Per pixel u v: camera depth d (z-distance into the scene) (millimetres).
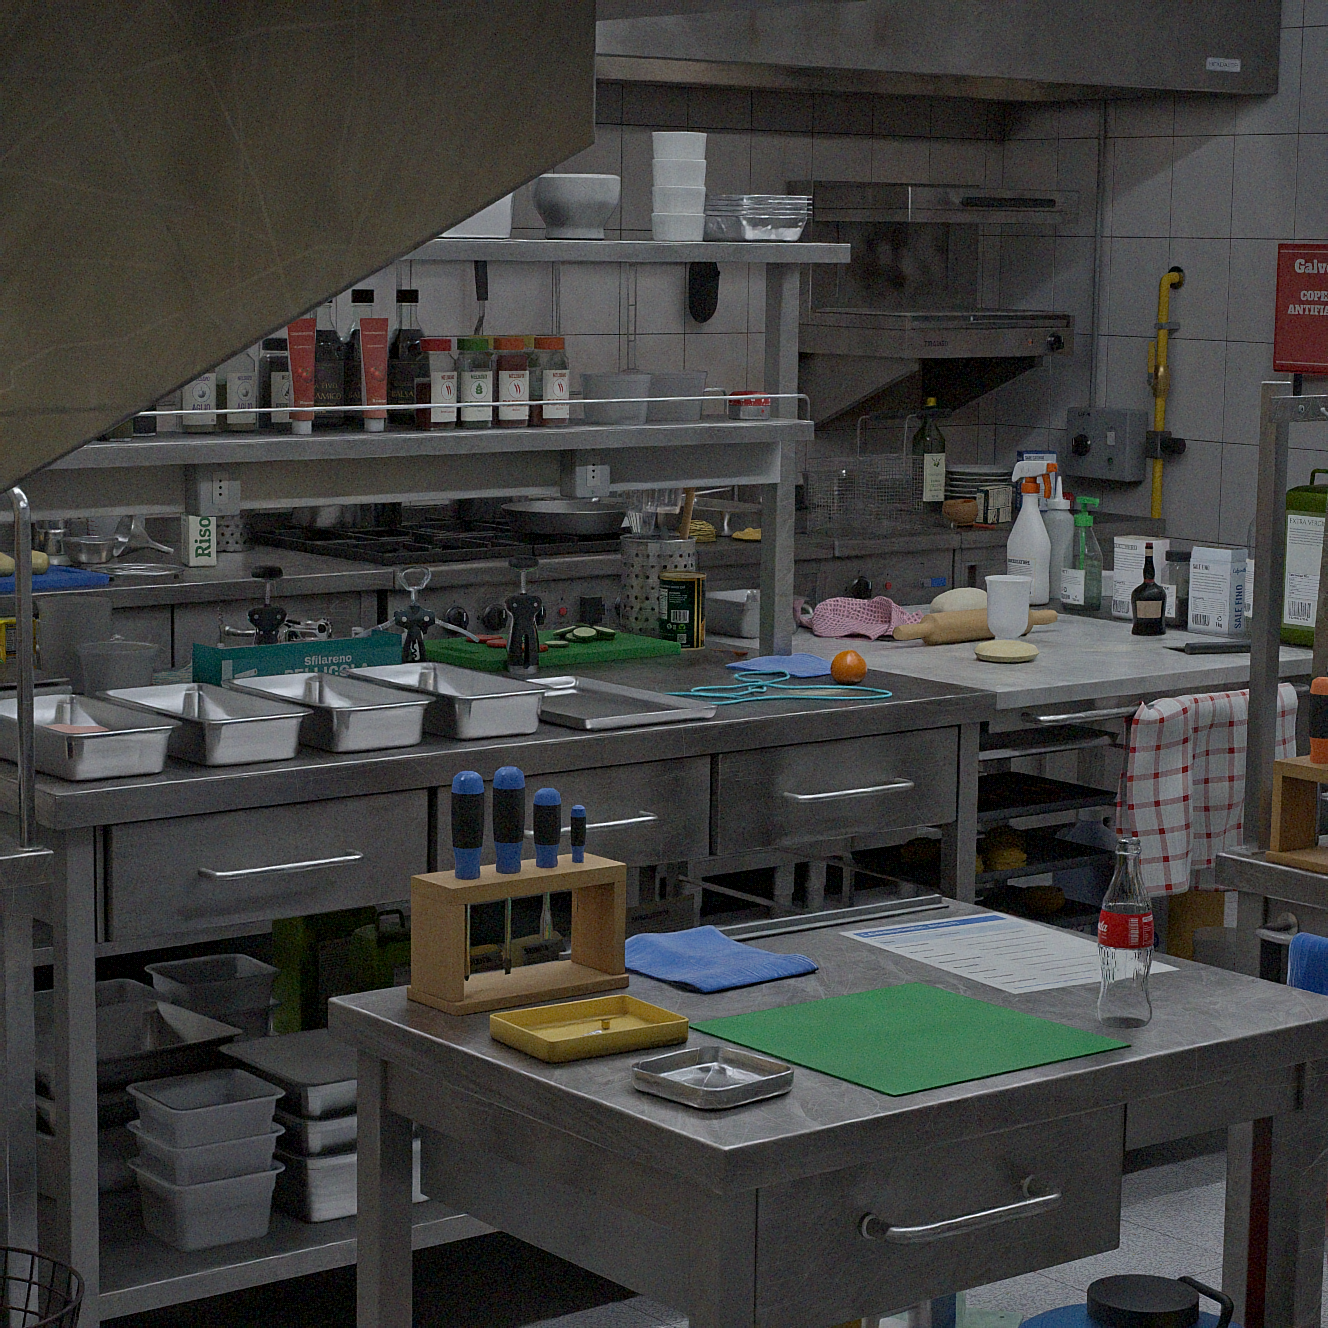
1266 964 3671
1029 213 7687
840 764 4592
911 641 5330
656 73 7308
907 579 7269
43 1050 4511
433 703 4251
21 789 3729
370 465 4504
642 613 5266
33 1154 3797
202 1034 4522
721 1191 2465
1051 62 7010
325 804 4042
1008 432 8315
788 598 5042
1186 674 5019
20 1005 3762
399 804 4114
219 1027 4491
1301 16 7418
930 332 7531
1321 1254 2987
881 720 4616
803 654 5045
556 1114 2639
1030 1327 3508
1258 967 3666
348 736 4096
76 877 3844
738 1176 2469
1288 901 3631
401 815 4118
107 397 275
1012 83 8056
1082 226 8041
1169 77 7251
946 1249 2674
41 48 267
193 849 3928
